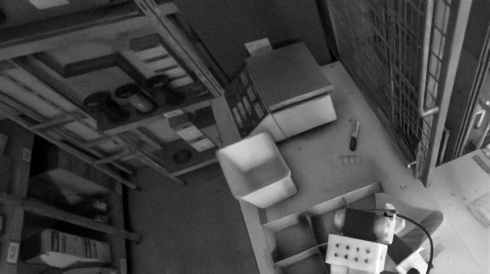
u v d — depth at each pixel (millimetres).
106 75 1127
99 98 1125
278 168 551
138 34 1159
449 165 557
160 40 1163
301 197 523
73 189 1363
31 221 1265
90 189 1406
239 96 562
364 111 629
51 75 1144
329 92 659
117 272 1261
